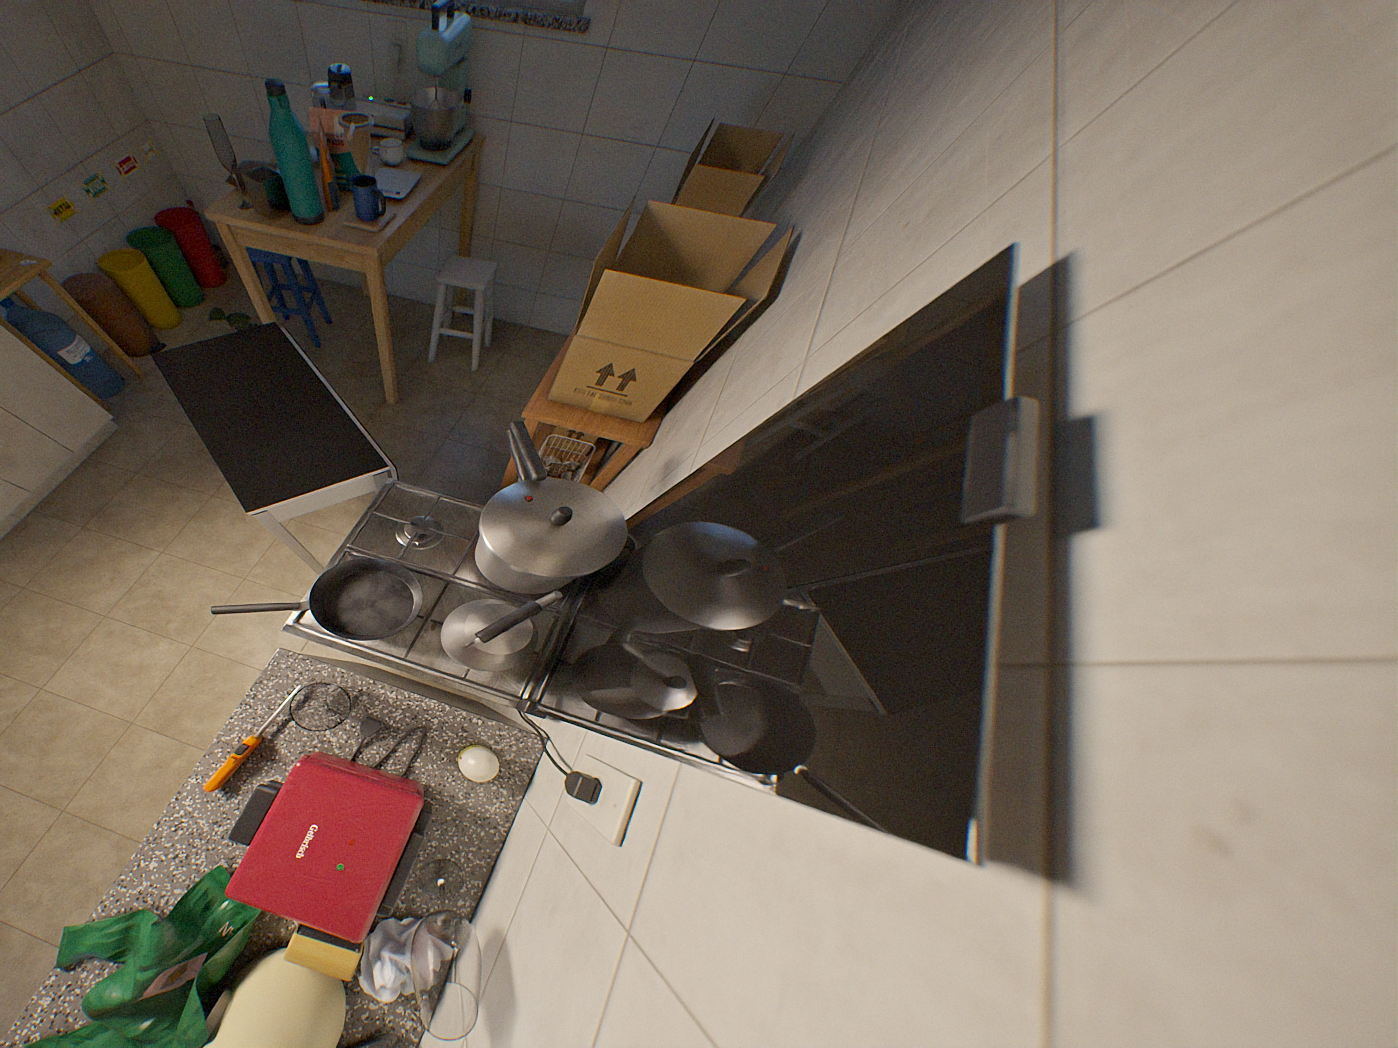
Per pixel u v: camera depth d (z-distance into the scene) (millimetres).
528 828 531
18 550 1690
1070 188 265
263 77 1532
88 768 1395
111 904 549
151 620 1585
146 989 465
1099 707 143
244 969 507
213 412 993
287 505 942
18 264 1443
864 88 889
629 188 1503
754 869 227
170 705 1471
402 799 516
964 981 140
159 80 1646
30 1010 510
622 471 1210
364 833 502
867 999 159
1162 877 117
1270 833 106
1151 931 114
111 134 1715
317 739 625
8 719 1451
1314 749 106
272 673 661
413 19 1278
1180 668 132
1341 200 152
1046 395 213
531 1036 324
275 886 482
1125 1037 110
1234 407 150
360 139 1071
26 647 1544
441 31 1134
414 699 647
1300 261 153
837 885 187
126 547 1697
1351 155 155
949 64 540
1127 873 122
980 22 518
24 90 1452
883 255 443
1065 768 143
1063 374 211
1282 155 174
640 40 1179
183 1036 434
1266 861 105
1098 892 125
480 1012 411
